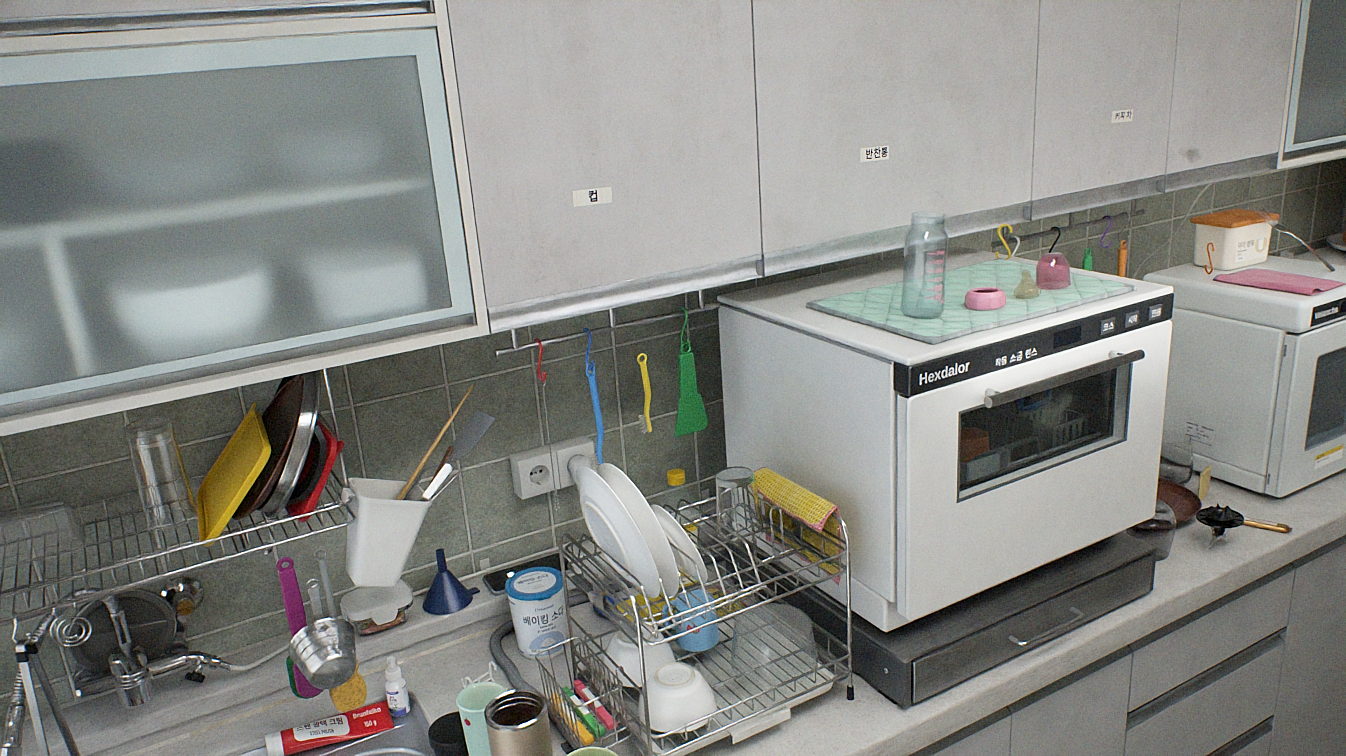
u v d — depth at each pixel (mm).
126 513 1535
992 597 1649
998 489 1521
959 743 1605
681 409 1678
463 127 1336
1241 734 2070
